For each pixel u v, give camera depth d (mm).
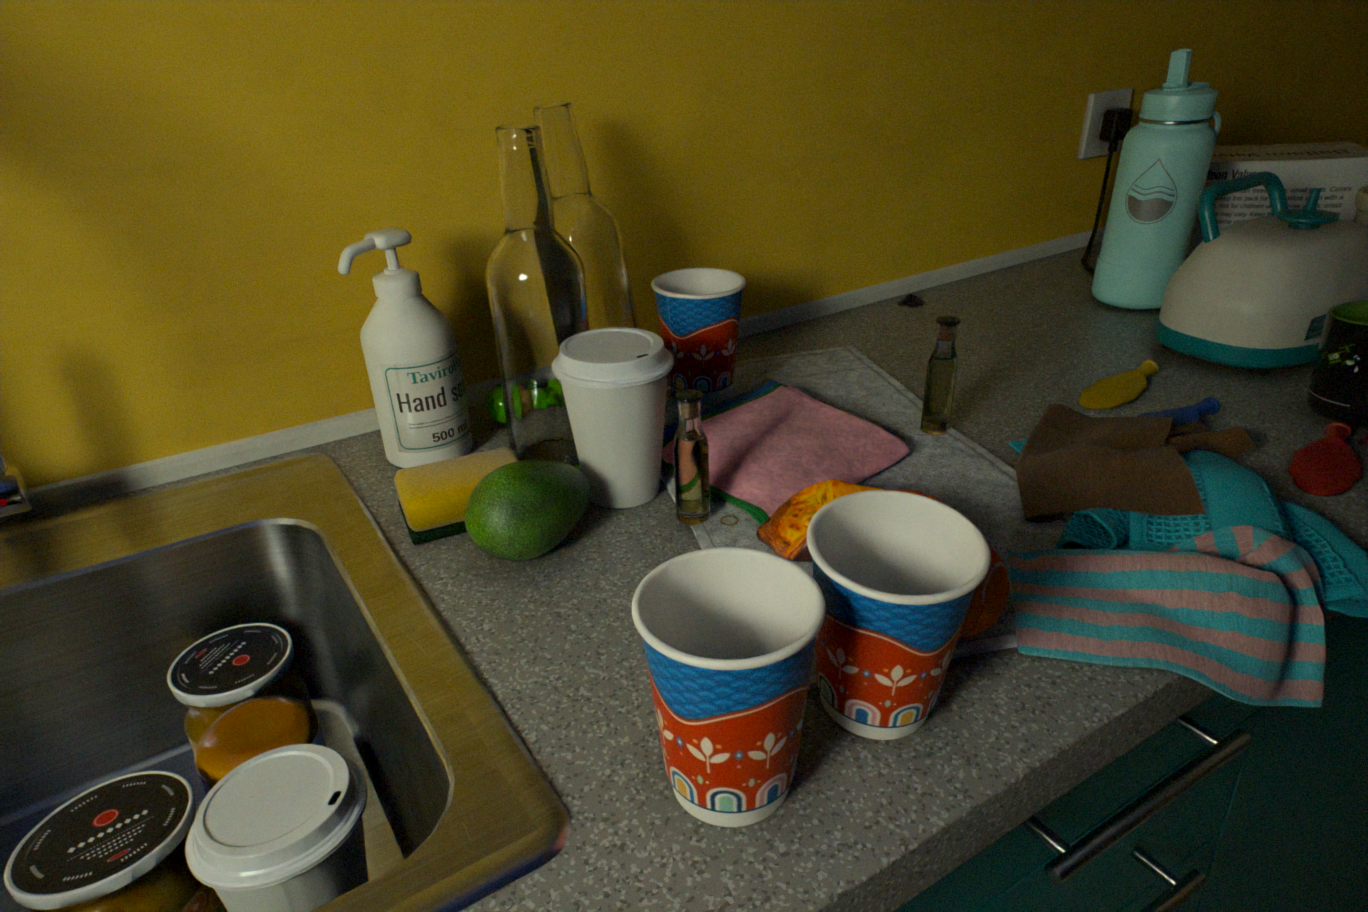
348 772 537
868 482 733
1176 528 641
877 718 478
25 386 701
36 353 696
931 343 1018
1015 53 1127
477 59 782
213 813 517
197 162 702
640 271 951
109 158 674
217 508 727
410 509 662
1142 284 1065
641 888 417
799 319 1093
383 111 758
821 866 425
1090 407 855
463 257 841
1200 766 614
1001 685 528
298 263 767
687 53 887
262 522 710
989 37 1094
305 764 546
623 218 916
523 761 480
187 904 553
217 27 678
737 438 763
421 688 535
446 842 440
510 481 622
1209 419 829
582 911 408
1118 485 679
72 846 533
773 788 435
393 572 638
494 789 467
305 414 818
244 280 750
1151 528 644
